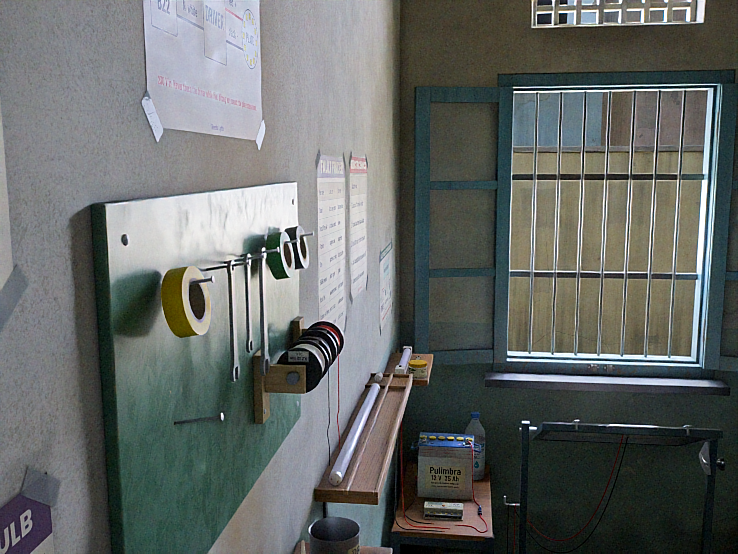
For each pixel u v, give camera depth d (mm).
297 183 1219
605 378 2886
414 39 2828
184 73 735
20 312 476
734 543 2958
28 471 488
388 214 2537
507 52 2791
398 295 2930
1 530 458
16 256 471
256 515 1015
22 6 473
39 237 496
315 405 1391
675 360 2918
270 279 1021
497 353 2914
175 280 643
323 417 1469
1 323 457
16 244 471
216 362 810
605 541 3027
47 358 508
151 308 643
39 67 493
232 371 778
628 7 2801
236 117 899
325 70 1432
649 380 2857
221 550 873
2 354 459
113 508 596
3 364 460
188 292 650
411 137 2885
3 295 458
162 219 663
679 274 2908
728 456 2909
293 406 1166
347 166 1699
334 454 1579
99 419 580
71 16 531
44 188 501
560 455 2998
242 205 892
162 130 688
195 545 756
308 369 977
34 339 492
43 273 501
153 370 649
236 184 906
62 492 529
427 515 2562
